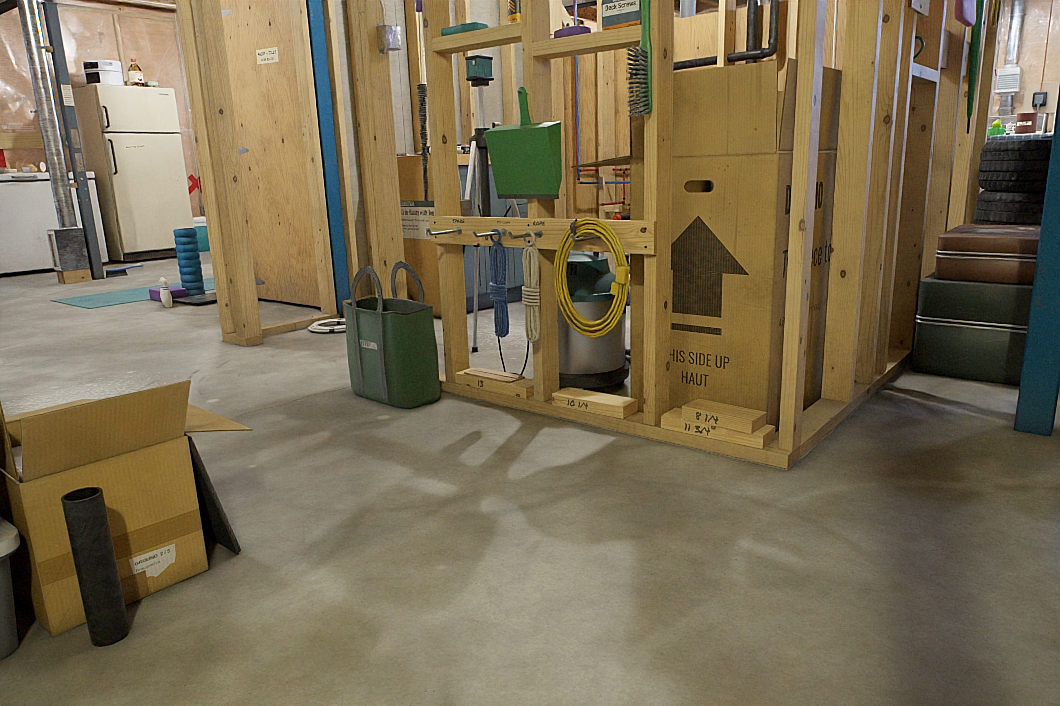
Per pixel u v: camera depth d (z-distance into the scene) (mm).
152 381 2926
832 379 2292
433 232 2327
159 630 1310
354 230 4006
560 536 1598
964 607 1301
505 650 1226
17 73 6791
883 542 1529
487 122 4823
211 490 1500
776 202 1914
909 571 1419
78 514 1209
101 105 6680
